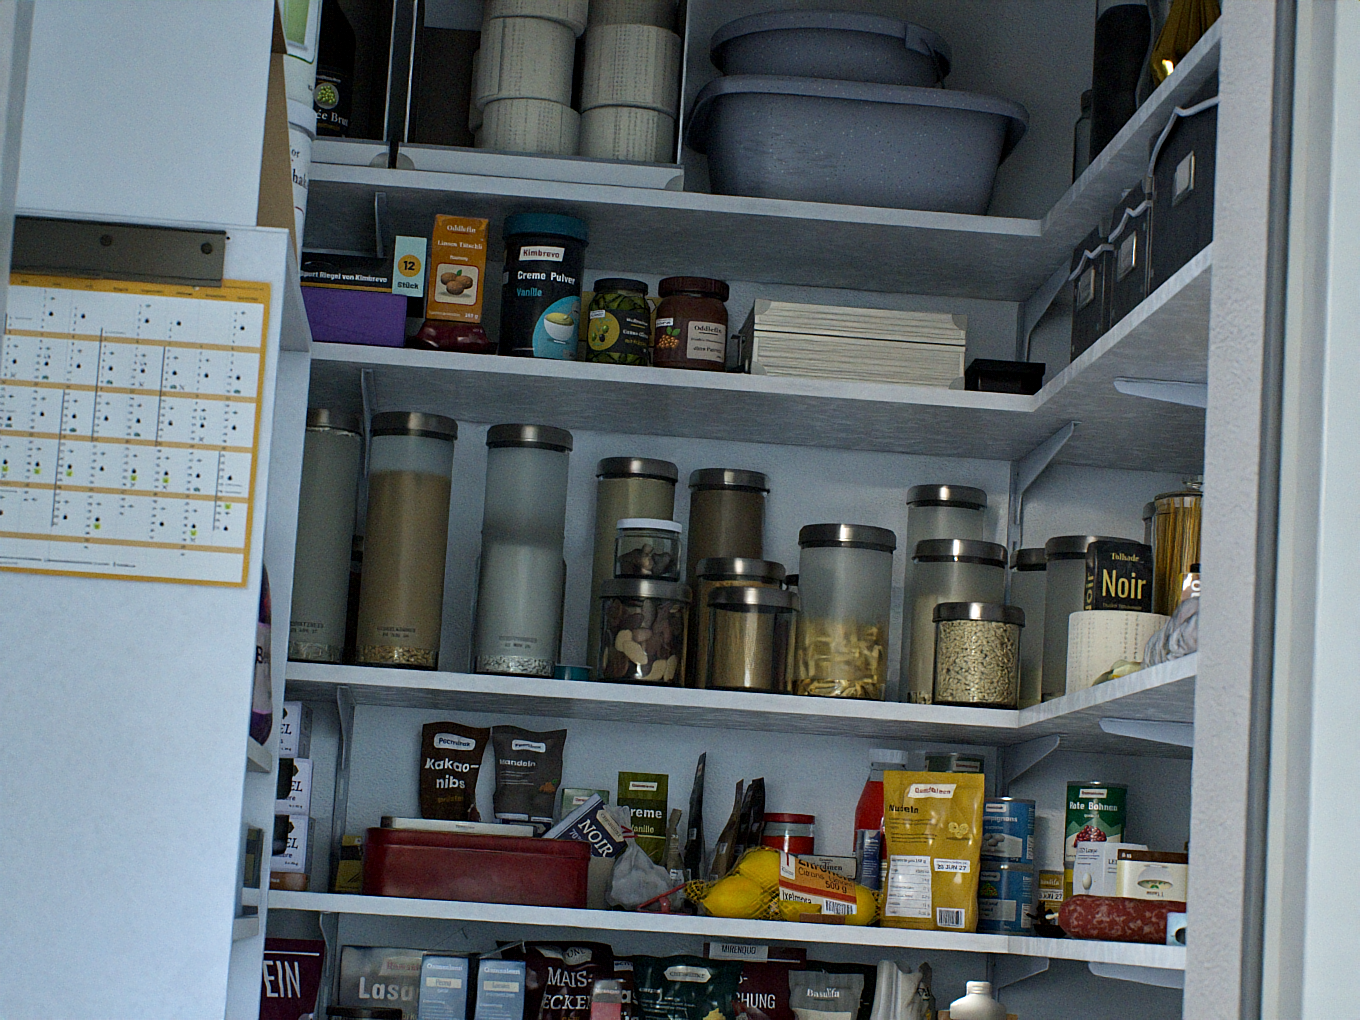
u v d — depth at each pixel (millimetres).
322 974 3636
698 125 3681
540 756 3636
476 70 3594
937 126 3487
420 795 3622
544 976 3482
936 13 3864
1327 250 1891
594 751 3708
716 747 3720
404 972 3589
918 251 3561
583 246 3453
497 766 3649
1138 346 3006
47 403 2544
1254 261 1975
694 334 3417
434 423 3376
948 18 3864
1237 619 1953
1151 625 3171
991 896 3610
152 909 2499
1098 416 3421
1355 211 1893
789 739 3729
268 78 2815
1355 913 1836
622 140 3445
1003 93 3857
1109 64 3186
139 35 2594
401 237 3409
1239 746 1925
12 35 1817
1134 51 3177
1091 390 3262
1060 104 3861
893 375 3429
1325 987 1829
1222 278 2057
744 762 3721
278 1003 3348
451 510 3732
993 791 3740
